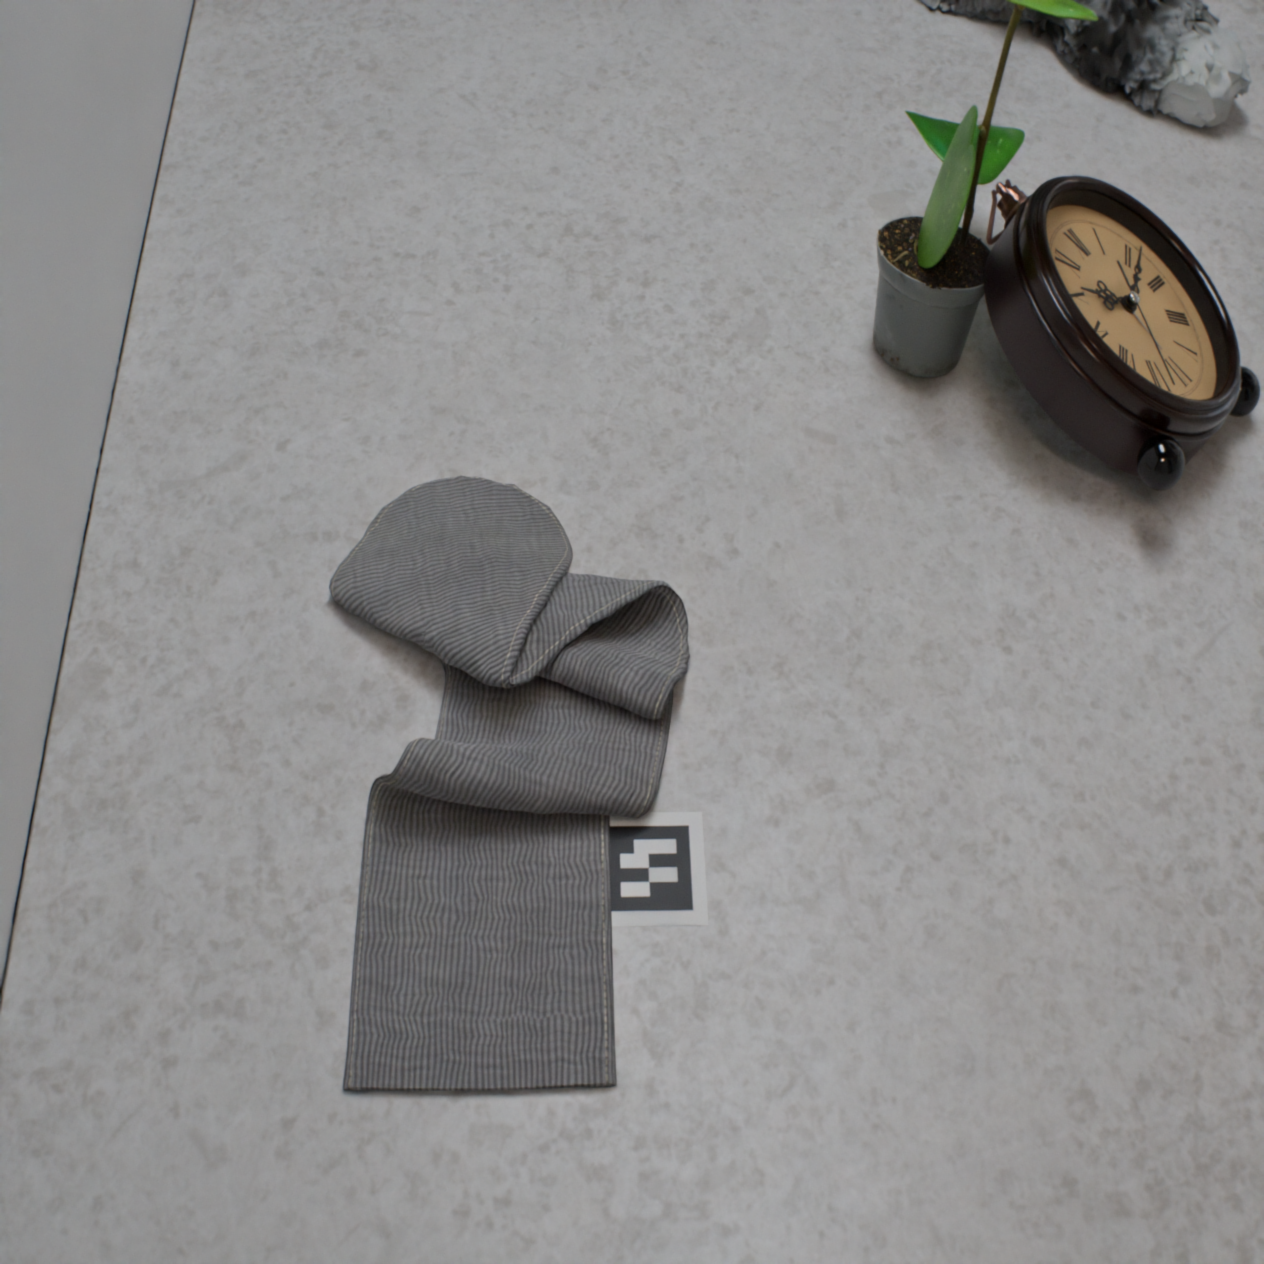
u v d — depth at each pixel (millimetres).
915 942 583
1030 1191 527
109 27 754
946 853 607
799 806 618
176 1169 523
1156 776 631
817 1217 520
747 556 696
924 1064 554
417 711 641
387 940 574
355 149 870
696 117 897
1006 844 610
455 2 966
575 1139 535
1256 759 637
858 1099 546
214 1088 541
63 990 561
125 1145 528
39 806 608
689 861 602
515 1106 541
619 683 629
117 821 605
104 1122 532
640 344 778
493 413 746
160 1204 516
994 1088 549
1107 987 574
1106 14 912
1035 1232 518
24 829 595
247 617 668
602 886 590
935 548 702
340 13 956
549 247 822
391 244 820
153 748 626
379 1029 553
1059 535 709
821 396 759
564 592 657
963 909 592
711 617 674
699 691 651
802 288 807
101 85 738
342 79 912
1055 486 728
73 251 686
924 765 631
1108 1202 525
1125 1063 556
